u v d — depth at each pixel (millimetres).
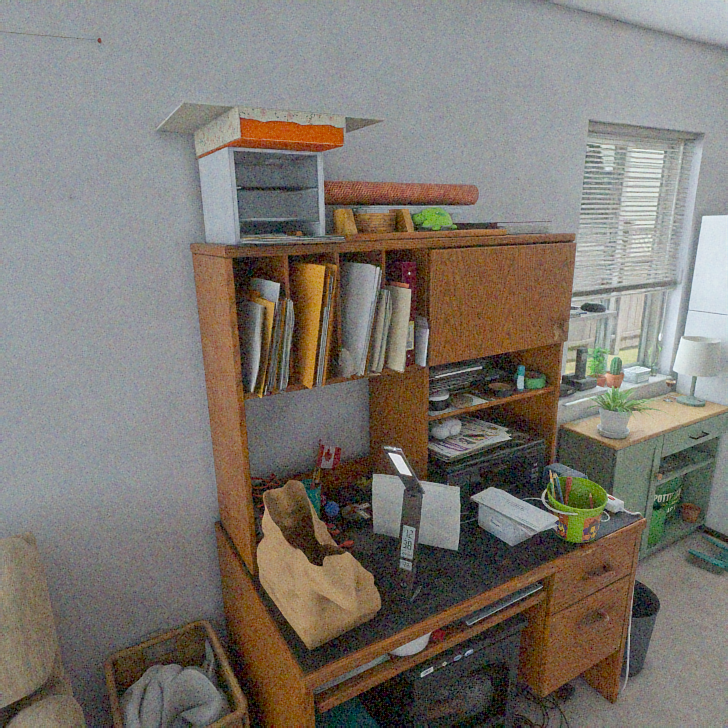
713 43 2389
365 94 1634
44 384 1377
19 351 1332
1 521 1401
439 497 1486
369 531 1622
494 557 1485
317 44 1526
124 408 1491
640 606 2057
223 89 1428
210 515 1702
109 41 1276
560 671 1630
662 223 2607
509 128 1945
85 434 1455
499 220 2023
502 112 1912
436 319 1508
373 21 1593
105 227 1364
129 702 1430
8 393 1341
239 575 1473
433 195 1653
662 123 2369
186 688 1508
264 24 1442
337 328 1387
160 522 1623
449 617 1283
